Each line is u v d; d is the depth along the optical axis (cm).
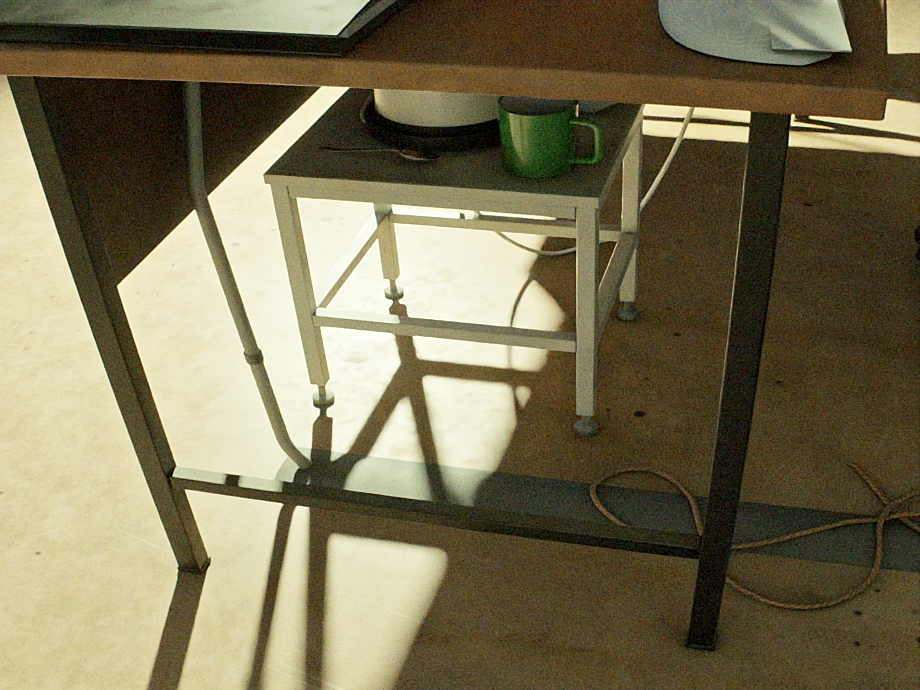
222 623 127.2
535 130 125.6
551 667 120.1
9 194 215.8
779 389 156.7
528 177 130.0
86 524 141.2
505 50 76.0
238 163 131.8
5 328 178.0
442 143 135.8
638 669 119.3
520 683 118.6
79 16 81.0
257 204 206.9
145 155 112.9
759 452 146.4
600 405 155.9
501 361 165.0
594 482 142.1
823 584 127.5
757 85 70.3
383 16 82.0
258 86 133.2
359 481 144.3
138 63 79.9
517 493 141.2
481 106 134.9
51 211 100.5
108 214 108.5
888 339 164.9
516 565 132.6
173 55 78.8
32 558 136.6
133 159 111.0
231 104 127.8
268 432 154.4
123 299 183.2
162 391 162.9
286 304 179.7
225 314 178.2
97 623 127.7
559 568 131.9
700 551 110.6
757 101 71.0
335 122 145.4
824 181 204.8
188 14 79.4
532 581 130.4
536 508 139.1
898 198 198.7
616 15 80.8
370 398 159.5
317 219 201.3
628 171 155.2
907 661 117.6
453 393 159.5
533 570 131.8
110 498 144.9
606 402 156.3
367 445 151.4
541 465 146.6
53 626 127.5
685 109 232.1
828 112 70.3
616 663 120.1
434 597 129.2
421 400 158.6
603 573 130.9
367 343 170.2
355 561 134.3
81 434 155.7
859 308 171.6
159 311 179.8
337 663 121.9
